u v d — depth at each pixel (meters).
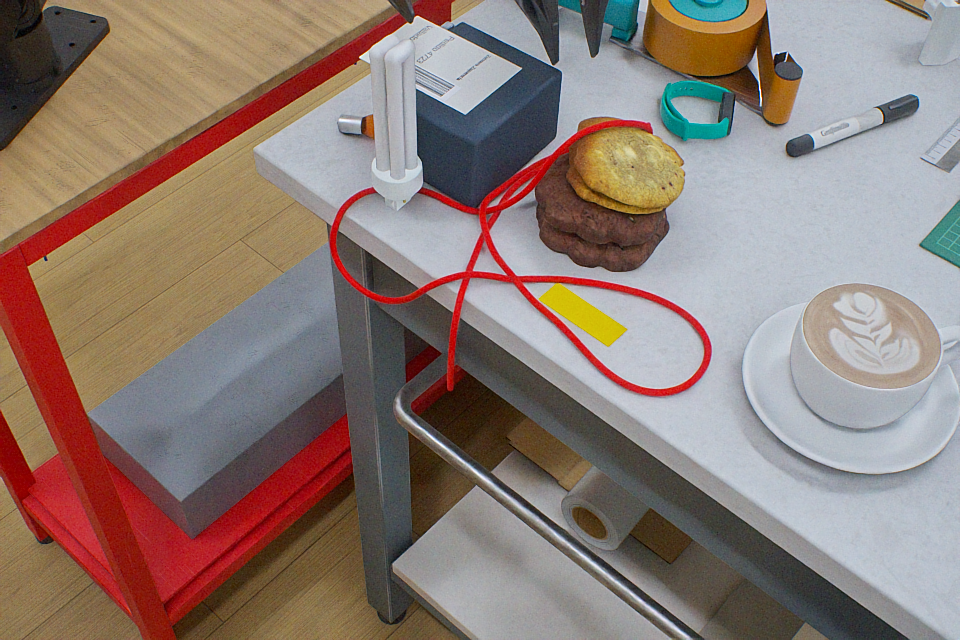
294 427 1.659
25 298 1.046
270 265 2.147
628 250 0.928
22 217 1.005
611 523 1.458
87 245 2.169
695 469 0.830
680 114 1.033
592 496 1.468
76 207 1.033
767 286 0.930
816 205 0.990
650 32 1.095
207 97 1.111
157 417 1.623
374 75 0.872
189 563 1.592
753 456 0.826
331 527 1.802
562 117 1.055
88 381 1.970
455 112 0.942
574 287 0.925
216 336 1.717
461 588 1.498
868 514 0.798
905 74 1.106
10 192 1.024
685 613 1.483
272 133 2.378
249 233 2.198
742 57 1.085
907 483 0.815
